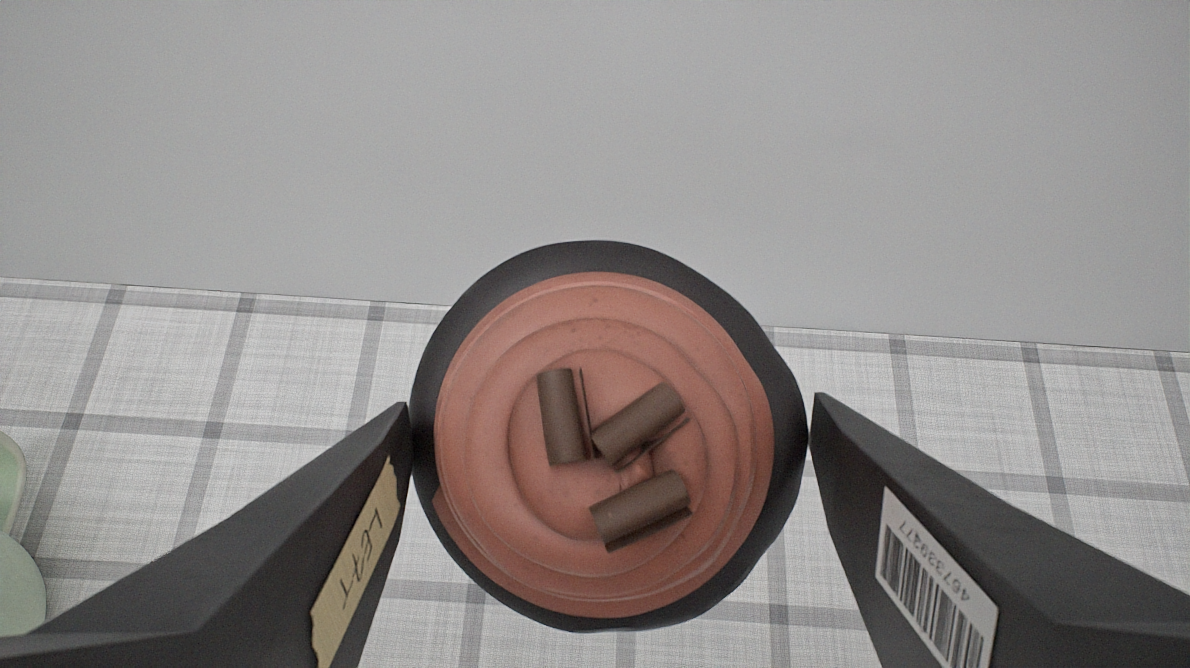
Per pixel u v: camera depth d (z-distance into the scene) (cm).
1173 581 35.3
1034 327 38.4
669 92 25.0
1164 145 25.9
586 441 10.2
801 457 12.4
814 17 21.9
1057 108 24.6
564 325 11.0
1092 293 35.0
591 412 10.3
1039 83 23.7
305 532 9.1
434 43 23.7
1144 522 36.3
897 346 39.8
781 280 35.6
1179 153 26.2
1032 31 21.9
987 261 33.1
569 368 10.2
